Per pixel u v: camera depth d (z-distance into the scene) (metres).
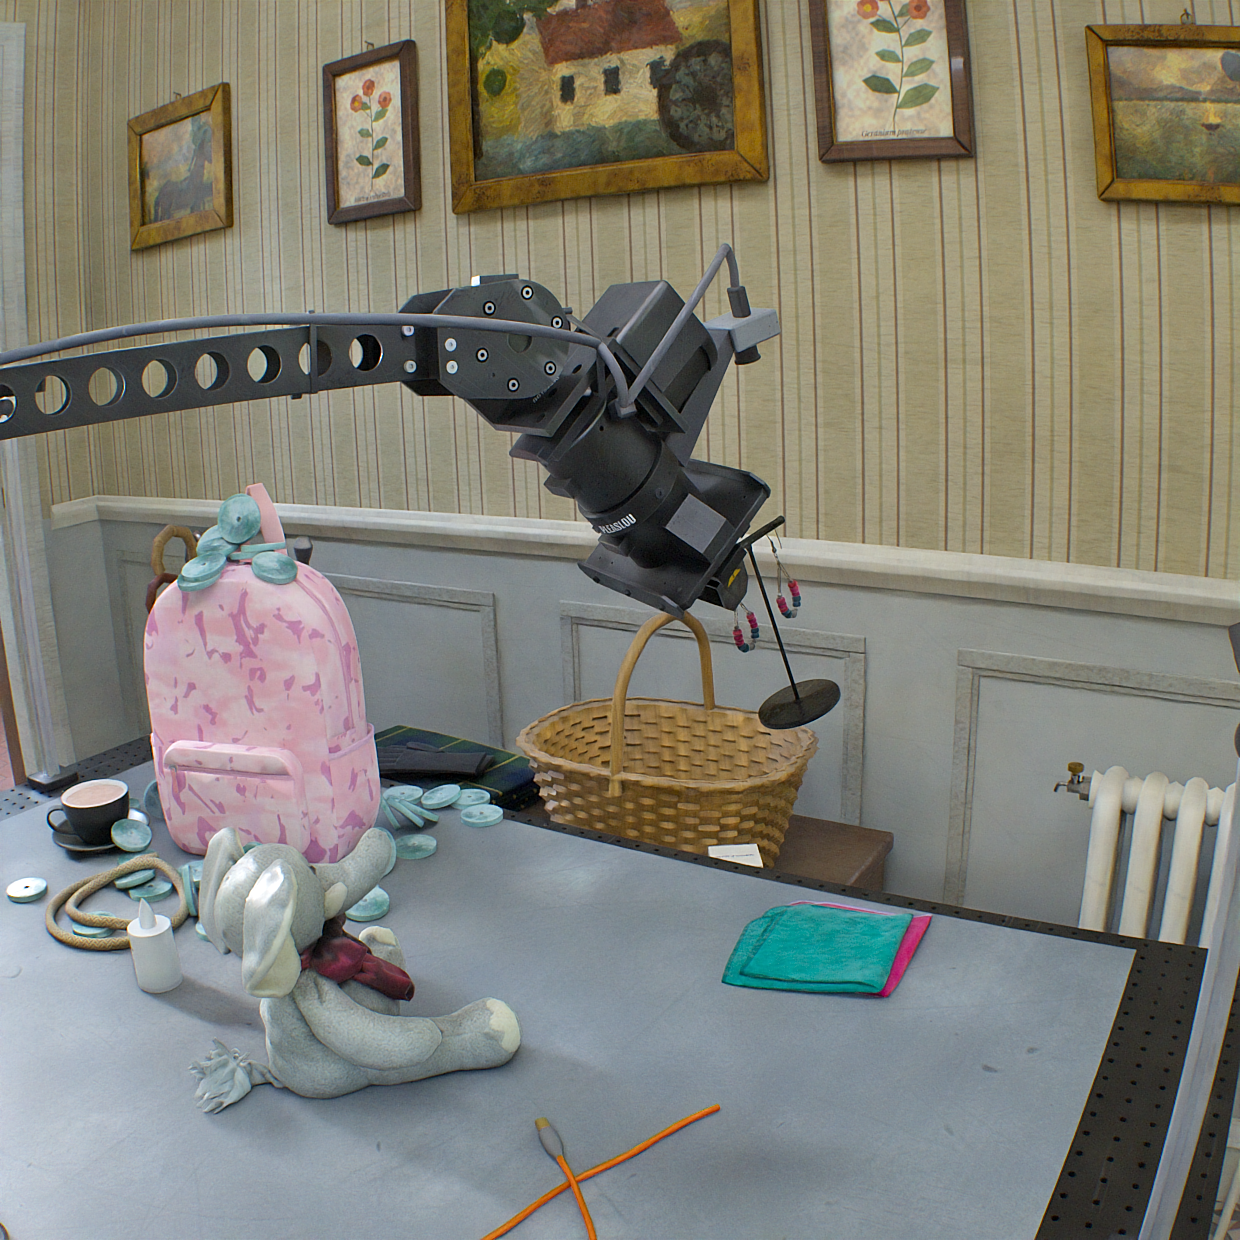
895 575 1.688
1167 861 1.548
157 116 2.393
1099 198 1.392
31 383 0.480
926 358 1.608
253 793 1.219
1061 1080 0.823
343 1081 0.846
